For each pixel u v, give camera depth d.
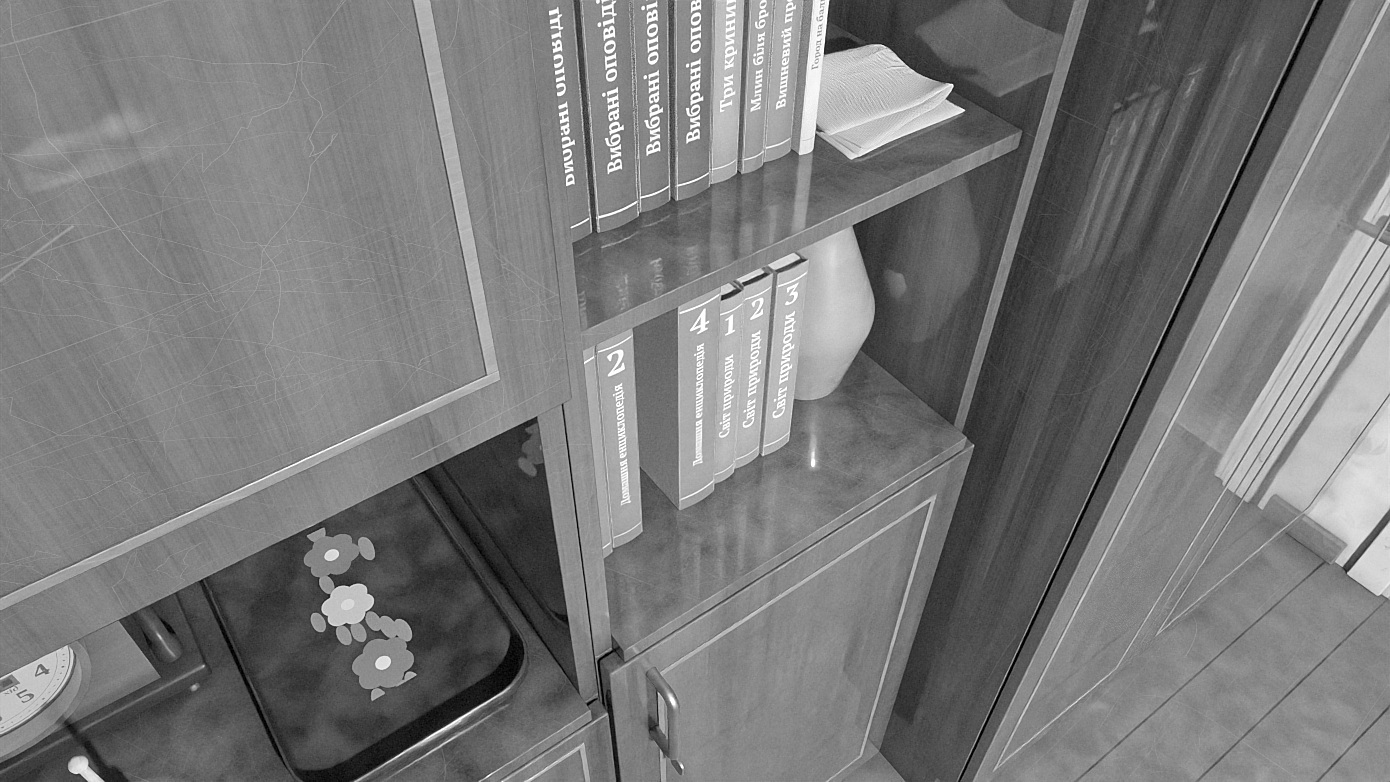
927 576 1.161
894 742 1.532
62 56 0.330
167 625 0.876
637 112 0.640
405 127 0.420
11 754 0.768
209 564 0.498
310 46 0.376
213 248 0.401
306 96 0.387
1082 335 0.877
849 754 1.415
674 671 0.900
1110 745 1.601
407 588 0.931
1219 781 1.562
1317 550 1.853
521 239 0.494
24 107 0.332
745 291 0.803
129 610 0.485
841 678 1.194
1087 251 0.834
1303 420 1.261
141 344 0.407
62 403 0.402
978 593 1.175
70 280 0.375
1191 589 1.518
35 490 0.417
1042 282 0.889
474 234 0.475
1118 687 1.672
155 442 0.438
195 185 0.381
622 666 0.836
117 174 0.362
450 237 0.467
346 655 0.882
